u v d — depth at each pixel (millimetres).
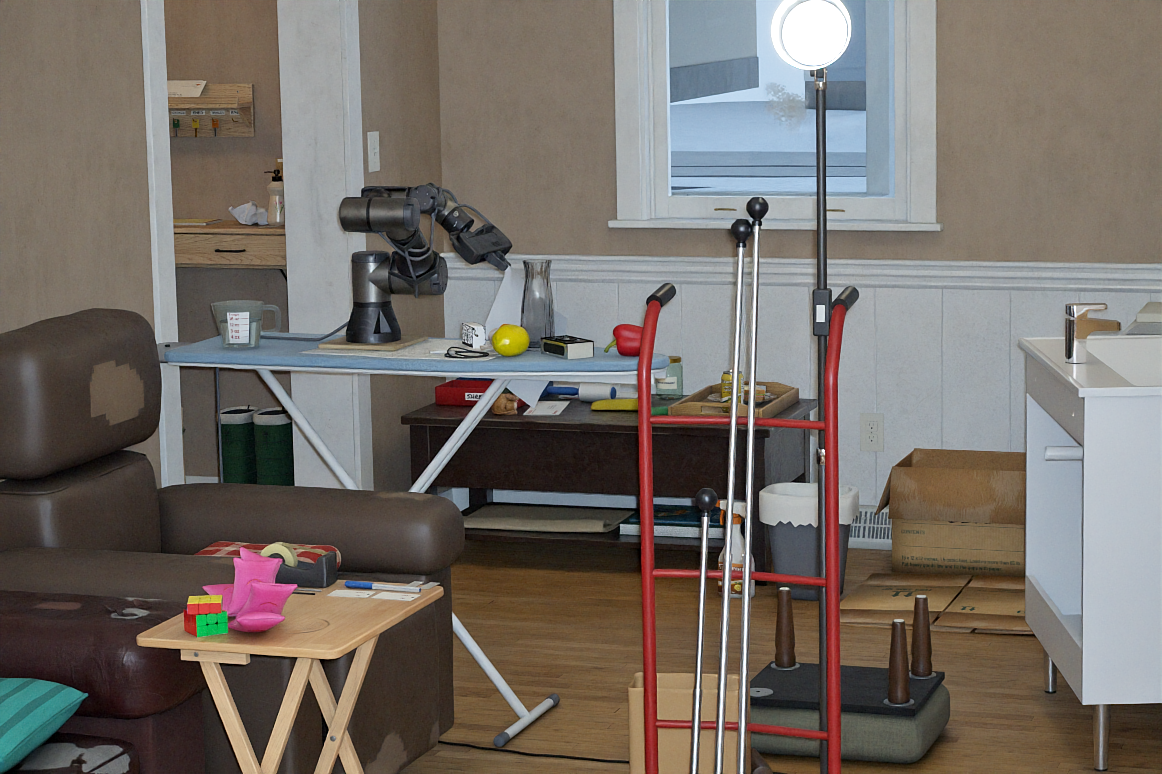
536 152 8453
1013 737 6162
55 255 6312
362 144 7926
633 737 5748
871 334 8180
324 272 7923
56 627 4790
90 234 6464
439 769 6005
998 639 7057
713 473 7725
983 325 8066
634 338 6075
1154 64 7806
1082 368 5999
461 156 8536
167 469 6832
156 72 6715
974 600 7415
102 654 4733
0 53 6058
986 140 7994
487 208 8533
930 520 7758
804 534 7484
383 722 5531
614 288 8423
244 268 8837
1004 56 7941
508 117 8466
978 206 8031
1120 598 5783
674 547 7814
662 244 8364
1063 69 7891
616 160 8355
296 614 4625
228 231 8523
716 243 8308
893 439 8206
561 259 8445
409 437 8377
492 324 6427
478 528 8093
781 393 8122
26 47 6162
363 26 7952
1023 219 7993
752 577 4981
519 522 8050
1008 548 7745
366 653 4777
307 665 4487
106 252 6540
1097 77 7863
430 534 5831
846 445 8256
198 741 4941
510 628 7283
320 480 8026
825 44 5062
